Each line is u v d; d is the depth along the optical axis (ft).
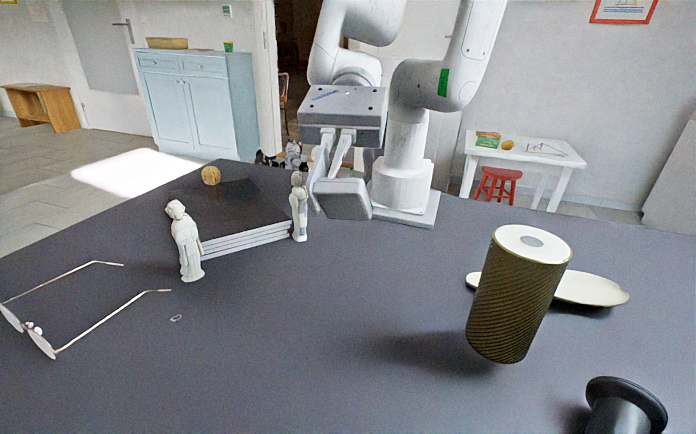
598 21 6.516
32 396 1.087
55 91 11.483
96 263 1.708
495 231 1.066
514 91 7.550
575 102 7.275
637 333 1.422
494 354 1.128
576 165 5.656
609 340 1.383
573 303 1.485
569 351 1.326
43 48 11.449
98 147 10.576
